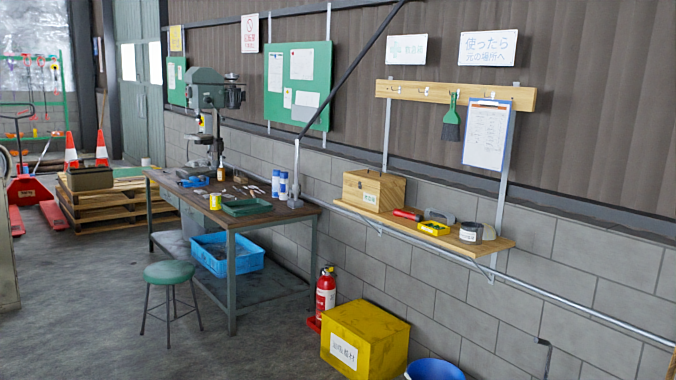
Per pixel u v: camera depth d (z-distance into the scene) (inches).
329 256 138.45
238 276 145.52
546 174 86.25
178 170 165.69
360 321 112.26
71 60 365.35
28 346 117.96
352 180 108.45
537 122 87.60
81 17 350.59
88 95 364.35
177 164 235.88
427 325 109.68
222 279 142.99
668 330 70.09
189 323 131.67
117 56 335.65
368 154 120.45
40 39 350.64
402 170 114.98
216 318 134.91
